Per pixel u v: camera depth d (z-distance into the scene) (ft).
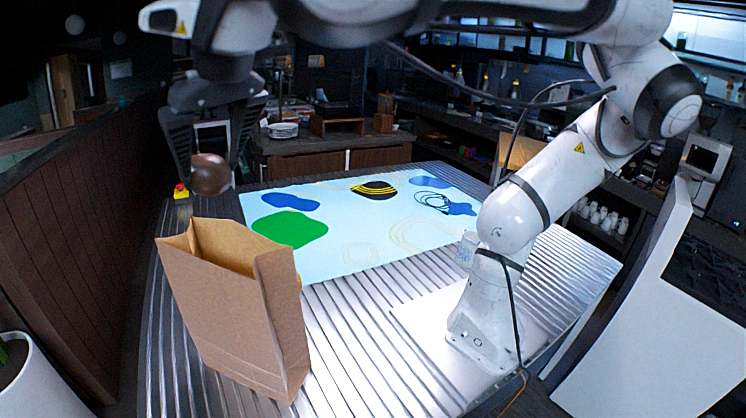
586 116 1.231
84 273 3.410
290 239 3.267
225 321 1.328
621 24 0.616
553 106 1.004
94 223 4.151
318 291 2.578
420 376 1.849
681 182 3.100
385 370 1.890
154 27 0.625
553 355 4.023
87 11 10.572
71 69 13.853
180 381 1.552
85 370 2.637
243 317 1.249
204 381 1.636
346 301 2.539
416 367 1.920
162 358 1.707
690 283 2.280
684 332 2.118
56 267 2.628
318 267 2.878
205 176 1.138
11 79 8.175
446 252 3.256
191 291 1.325
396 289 2.678
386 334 2.198
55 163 2.905
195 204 3.797
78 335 2.739
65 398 2.076
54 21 9.630
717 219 4.035
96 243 4.103
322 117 6.145
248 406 1.512
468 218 4.009
